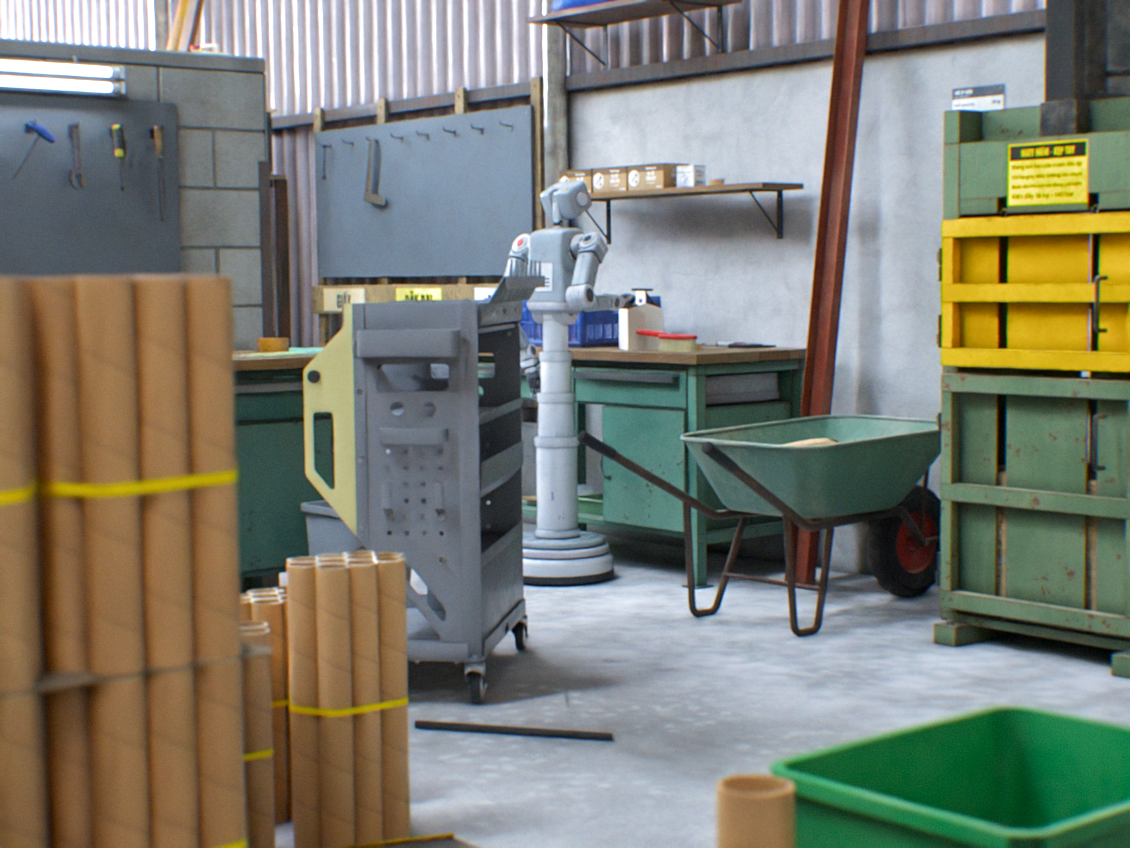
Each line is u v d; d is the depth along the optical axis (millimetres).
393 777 3583
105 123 5974
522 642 5367
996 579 5331
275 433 5755
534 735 4397
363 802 3547
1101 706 4631
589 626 5768
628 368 7049
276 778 3699
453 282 8520
